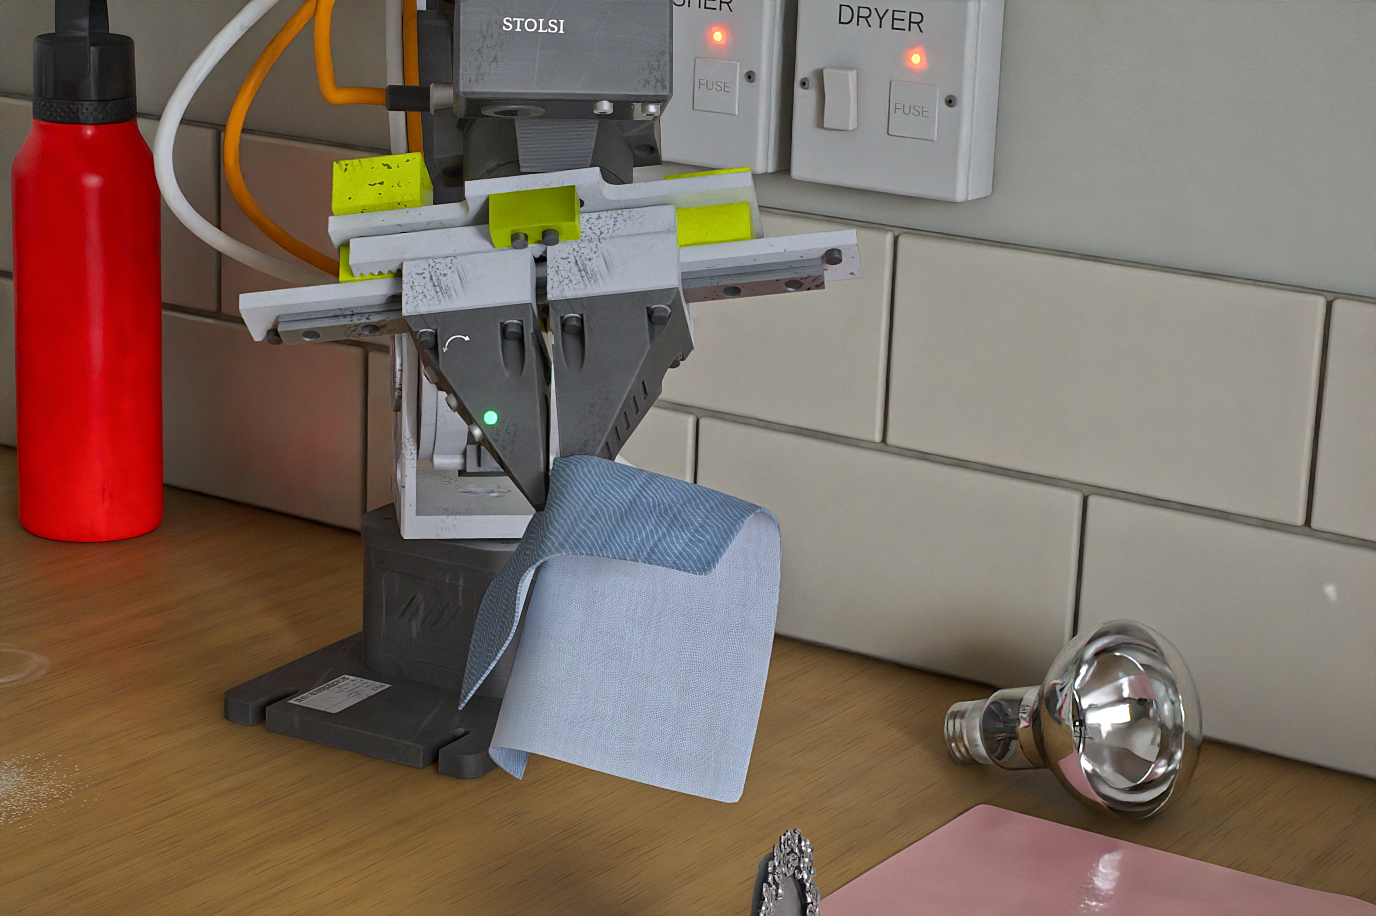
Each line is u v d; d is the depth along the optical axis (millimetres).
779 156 1260
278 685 1200
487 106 870
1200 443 1177
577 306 904
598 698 876
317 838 1068
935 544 1259
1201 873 1066
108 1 1492
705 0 1247
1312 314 1139
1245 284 1155
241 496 1494
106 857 1044
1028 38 1196
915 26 1191
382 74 1397
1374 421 1133
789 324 1280
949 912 1022
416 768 1142
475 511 1195
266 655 1269
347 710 1174
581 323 905
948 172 1196
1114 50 1175
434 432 1165
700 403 1316
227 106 1459
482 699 1193
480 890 1027
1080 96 1188
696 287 917
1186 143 1165
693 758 871
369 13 1394
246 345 1471
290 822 1083
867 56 1207
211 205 1466
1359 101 1120
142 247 1401
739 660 876
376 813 1094
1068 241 1204
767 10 1232
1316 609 1163
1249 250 1159
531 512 1196
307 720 1165
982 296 1222
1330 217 1136
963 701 1244
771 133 1252
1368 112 1119
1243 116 1149
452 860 1053
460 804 1107
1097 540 1213
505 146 927
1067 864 1069
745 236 915
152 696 1212
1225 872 1068
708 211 922
